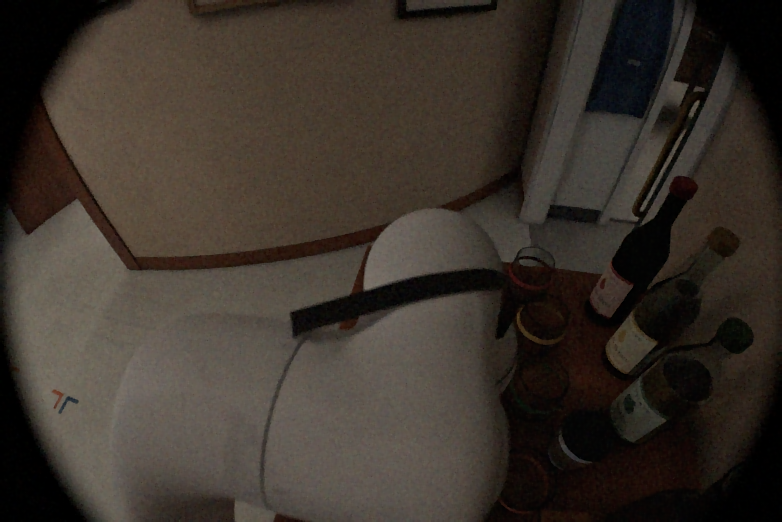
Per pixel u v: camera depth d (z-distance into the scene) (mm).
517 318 569
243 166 1521
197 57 1168
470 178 2129
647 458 476
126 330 1638
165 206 1603
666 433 499
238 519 1112
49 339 1584
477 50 1558
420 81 1522
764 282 410
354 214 1885
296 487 113
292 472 113
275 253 1914
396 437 112
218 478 119
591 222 2170
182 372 126
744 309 446
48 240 2121
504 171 2333
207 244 1802
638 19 1320
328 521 118
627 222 2177
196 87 1243
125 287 1831
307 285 1837
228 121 1365
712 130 533
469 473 109
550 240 2063
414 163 1817
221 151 1449
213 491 126
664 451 481
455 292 145
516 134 2166
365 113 1518
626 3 1284
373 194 1840
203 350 132
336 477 111
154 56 1130
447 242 164
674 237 650
